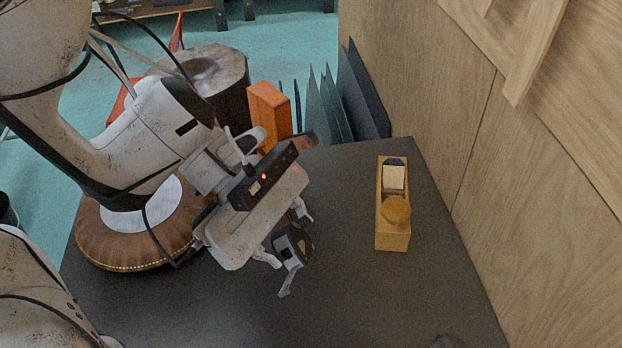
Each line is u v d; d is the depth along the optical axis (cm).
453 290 69.1
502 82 55.9
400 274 71.8
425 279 70.9
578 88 38.1
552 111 43.0
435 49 77.8
